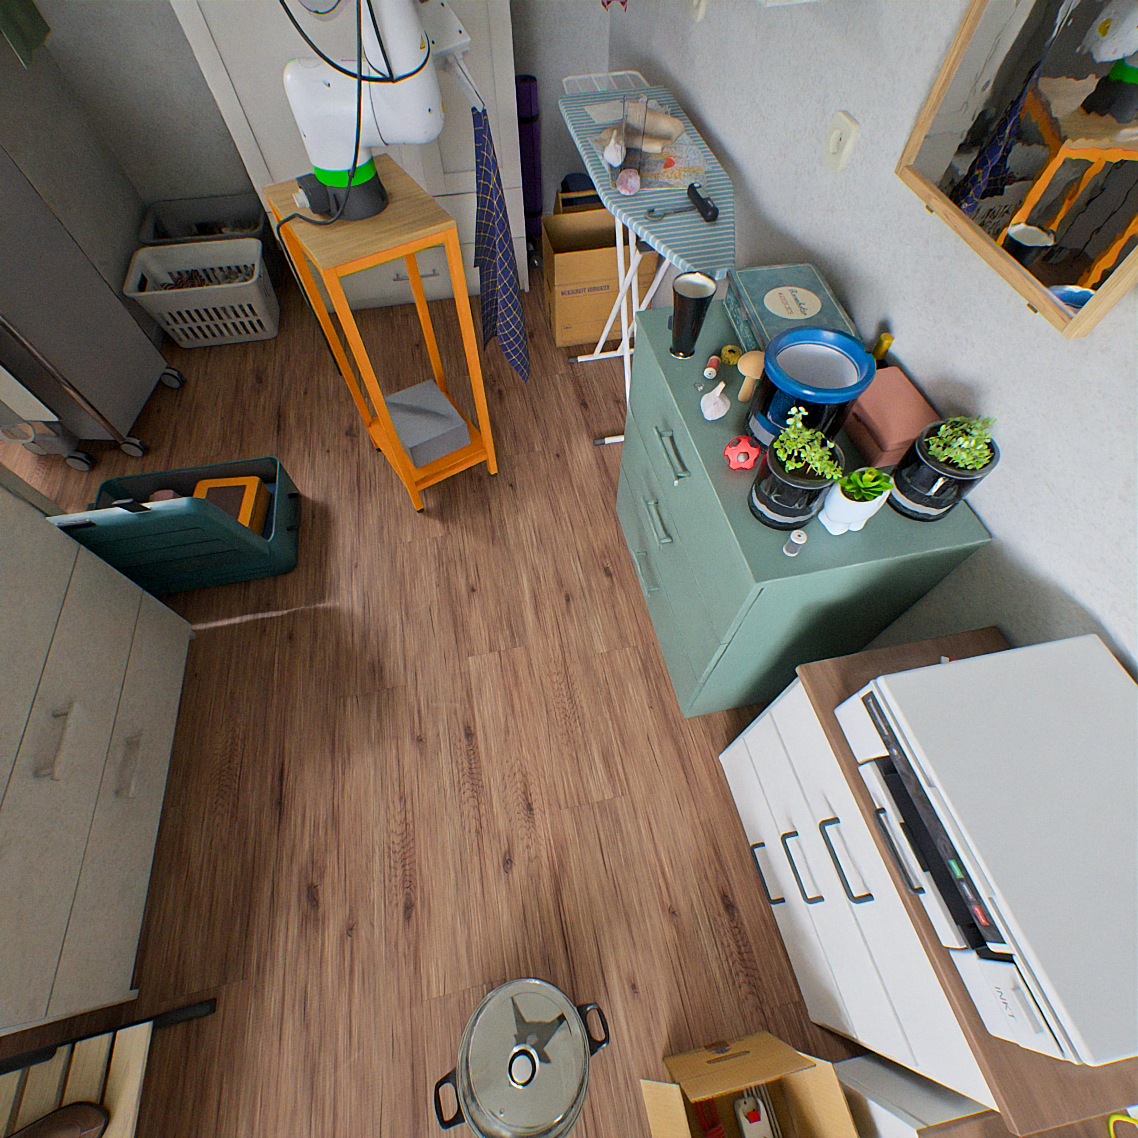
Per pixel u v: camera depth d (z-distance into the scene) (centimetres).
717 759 154.9
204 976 130.8
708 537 110.2
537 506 200.7
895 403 103.0
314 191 126.1
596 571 186.4
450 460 192.3
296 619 177.6
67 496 203.3
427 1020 126.3
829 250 126.0
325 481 206.9
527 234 279.1
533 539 193.2
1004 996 65.5
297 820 147.4
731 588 103.4
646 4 200.1
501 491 204.3
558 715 161.3
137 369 211.5
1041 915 63.0
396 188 138.3
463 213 230.9
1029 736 73.0
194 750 156.9
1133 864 65.6
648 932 134.4
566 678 167.1
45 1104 108.5
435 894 138.6
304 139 120.4
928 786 71.5
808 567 93.2
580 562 188.3
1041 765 71.2
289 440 217.5
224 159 250.8
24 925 104.0
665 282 226.7
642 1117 118.3
